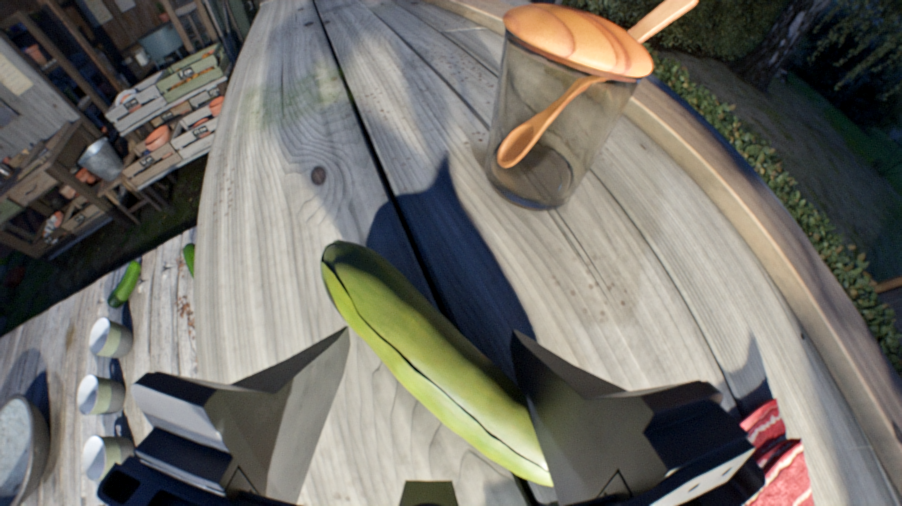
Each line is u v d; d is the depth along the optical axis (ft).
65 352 1.263
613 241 0.561
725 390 0.393
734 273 0.532
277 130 0.716
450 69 0.887
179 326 1.537
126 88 9.122
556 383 0.264
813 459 0.278
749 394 0.383
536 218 0.581
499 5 1.183
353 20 1.222
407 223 0.578
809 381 0.372
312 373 0.274
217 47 3.836
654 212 0.611
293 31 1.192
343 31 1.128
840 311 0.382
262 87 0.861
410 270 0.515
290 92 0.823
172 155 4.051
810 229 3.156
